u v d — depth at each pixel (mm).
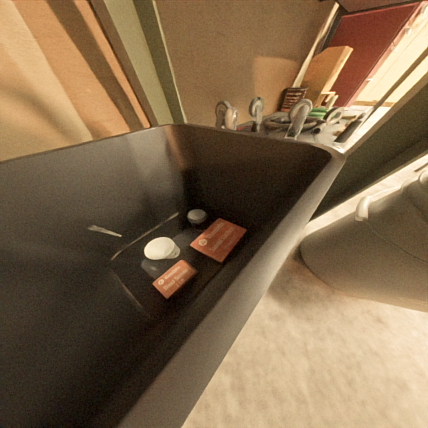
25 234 165
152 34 170
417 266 156
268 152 165
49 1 242
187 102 538
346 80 1068
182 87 490
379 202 216
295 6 615
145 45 183
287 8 592
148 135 198
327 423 205
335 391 226
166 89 224
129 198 238
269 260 52
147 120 476
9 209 143
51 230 182
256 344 268
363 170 162
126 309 201
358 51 941
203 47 458
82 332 137
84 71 316
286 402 219
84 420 81
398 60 1645
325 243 299
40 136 330
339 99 1169
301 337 273
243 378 238
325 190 81
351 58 978
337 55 791
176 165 270
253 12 502
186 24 391
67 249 213
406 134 122
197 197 391
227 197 310
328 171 97
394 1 679
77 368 110
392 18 797
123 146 184
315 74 894
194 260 390
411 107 109
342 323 287
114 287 231
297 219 66
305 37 799
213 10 415
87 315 156
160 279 318
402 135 123
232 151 196
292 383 233
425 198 151
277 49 701
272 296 325
